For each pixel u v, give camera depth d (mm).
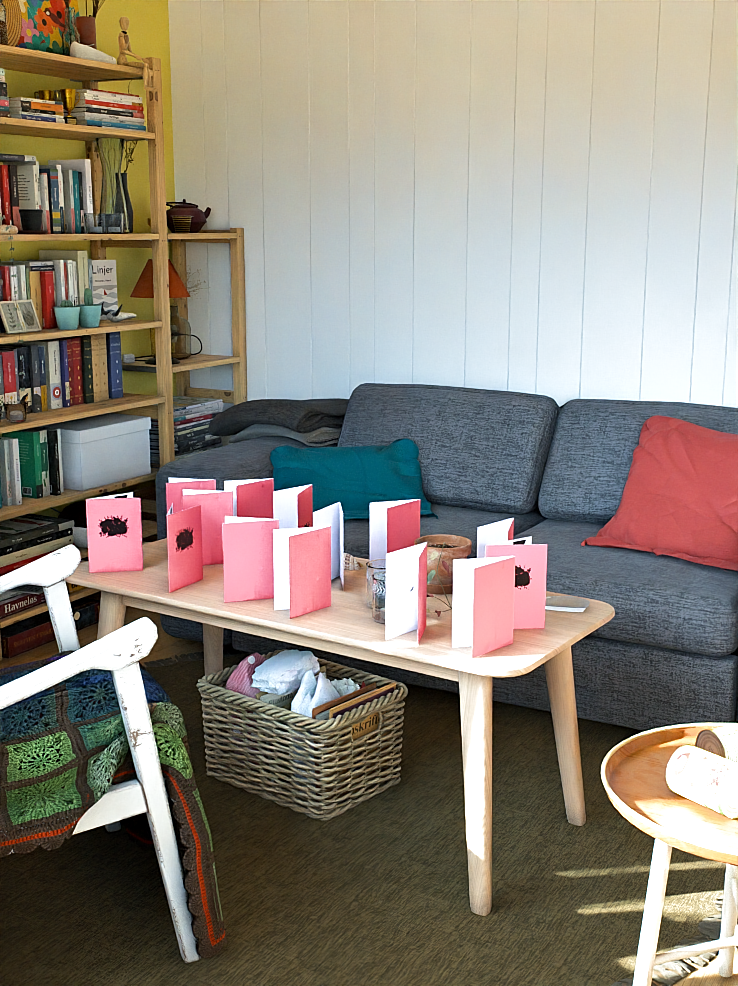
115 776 2114
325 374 4531
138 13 4429
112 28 4321
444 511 3754
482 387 4239
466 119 4091
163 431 4301
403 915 2351
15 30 3751
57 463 3906
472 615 2328
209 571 2843
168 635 3950
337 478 3721
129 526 2823
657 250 3869
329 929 2305
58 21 4032
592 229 3955
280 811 2763
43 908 2377
